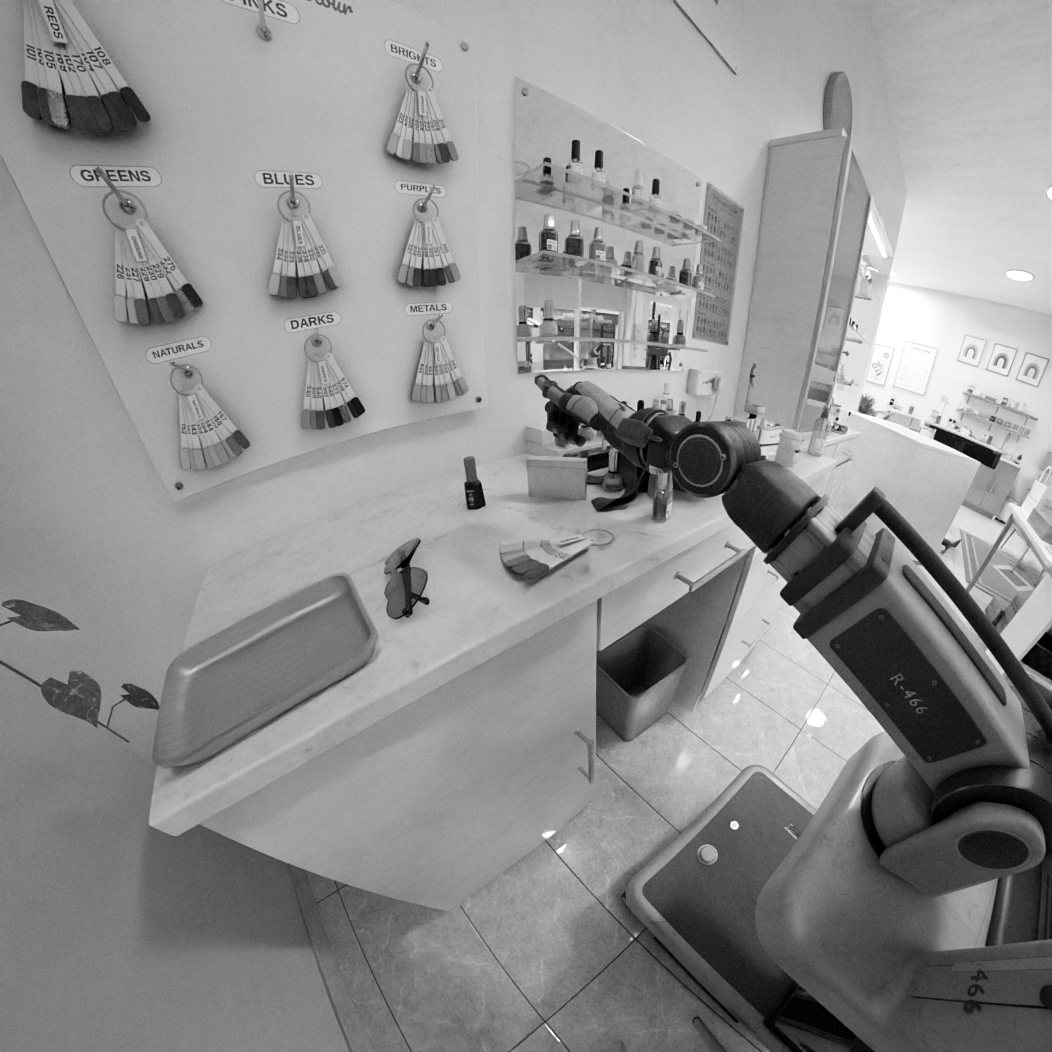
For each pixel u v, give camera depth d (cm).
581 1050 46.2
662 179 54.5
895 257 265.0
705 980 45.8
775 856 64.3
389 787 32.9
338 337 37.6
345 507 53.3
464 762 40.8
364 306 37.6
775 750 112.9
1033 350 254.0
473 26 20.3
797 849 32.3
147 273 16.3
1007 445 331.2
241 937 34.6
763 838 67.8
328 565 39.1
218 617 29.7
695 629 106.9
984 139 78.5
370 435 50.7
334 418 42.2
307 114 17.8
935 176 120.0
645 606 54.3
